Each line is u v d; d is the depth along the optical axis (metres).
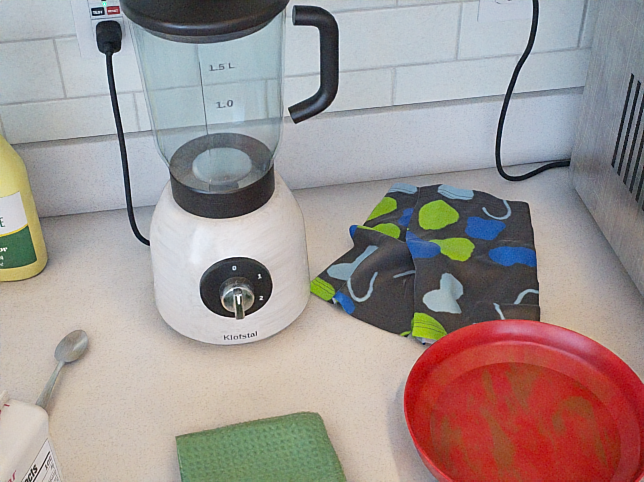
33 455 0.723
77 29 1.041
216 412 0.942
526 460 0.887
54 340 1.019
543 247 1.126
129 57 1.078
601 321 1.032
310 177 1.208
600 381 0.950
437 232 1.130
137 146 1.137
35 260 1.083
